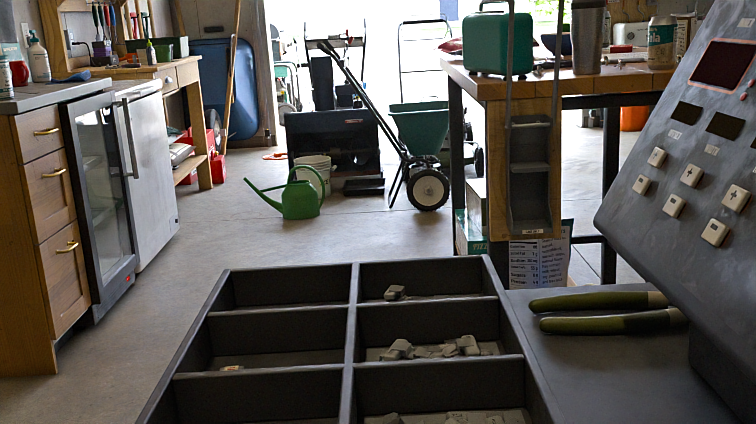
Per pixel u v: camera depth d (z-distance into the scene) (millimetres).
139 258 3314
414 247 3656
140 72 3989
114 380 2486
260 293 728
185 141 5551
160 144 3823
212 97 6246
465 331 622
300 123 5037
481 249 2457
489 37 1804
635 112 6283
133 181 3382
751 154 433
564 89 1759
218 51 6208
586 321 621
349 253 3626
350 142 5457
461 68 2203
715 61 522
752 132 442
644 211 529
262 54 6432
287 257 3623
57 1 3900
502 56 1757
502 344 618
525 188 1821
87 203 2778
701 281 426
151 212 3612
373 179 4988
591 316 626
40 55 3029
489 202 1844
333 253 3640
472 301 615
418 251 3592
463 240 2583
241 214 4463
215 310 653
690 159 498
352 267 710
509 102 1689
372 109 4213
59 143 2640
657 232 498
